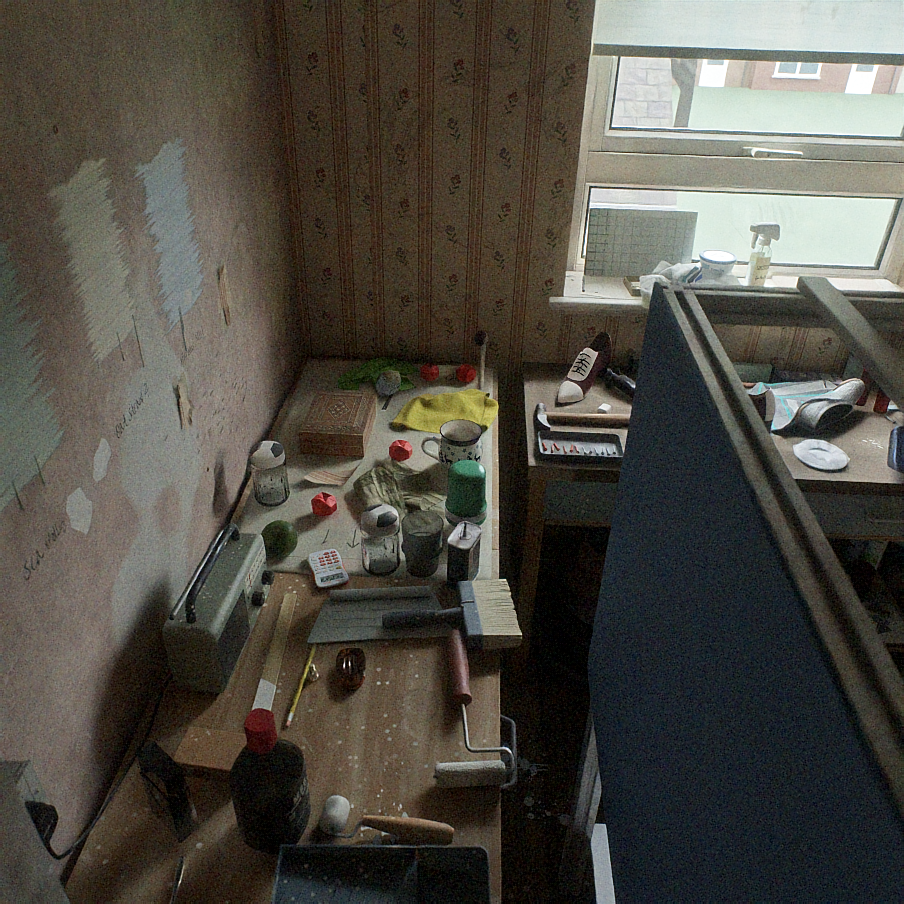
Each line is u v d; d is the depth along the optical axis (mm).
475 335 2072
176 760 1145
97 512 1095
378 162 2015
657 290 1025
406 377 2167
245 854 1060
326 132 1981
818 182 2191
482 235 2107
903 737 463
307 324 2272
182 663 1234
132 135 1151
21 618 920
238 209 1665
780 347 2248
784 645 564
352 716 1249
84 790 1097
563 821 1966
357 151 2002
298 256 2161
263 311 1895
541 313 2222
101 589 1119
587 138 2153
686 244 2289
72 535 1029
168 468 1345
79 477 1041
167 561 1360
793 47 1902
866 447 1958
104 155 1069
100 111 1052
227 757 1151
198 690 1267
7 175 854
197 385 1467
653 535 980
